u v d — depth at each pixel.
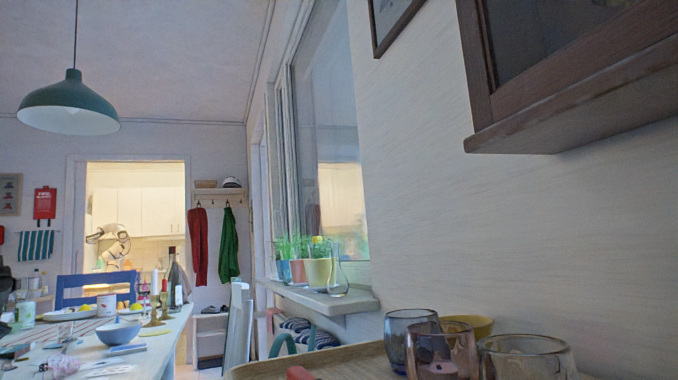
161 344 1.020
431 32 0.688
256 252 3.529
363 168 1.008
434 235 0.692
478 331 0.485
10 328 0.813
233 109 3.865
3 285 0.830
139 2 2.207
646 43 0.240
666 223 0.338
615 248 0.382
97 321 1.581
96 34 2.471
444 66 0.652
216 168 4.075
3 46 2.520
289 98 2.228
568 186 0.430
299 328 1.413
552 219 0.452
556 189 0.445
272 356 0.604
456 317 0.568
